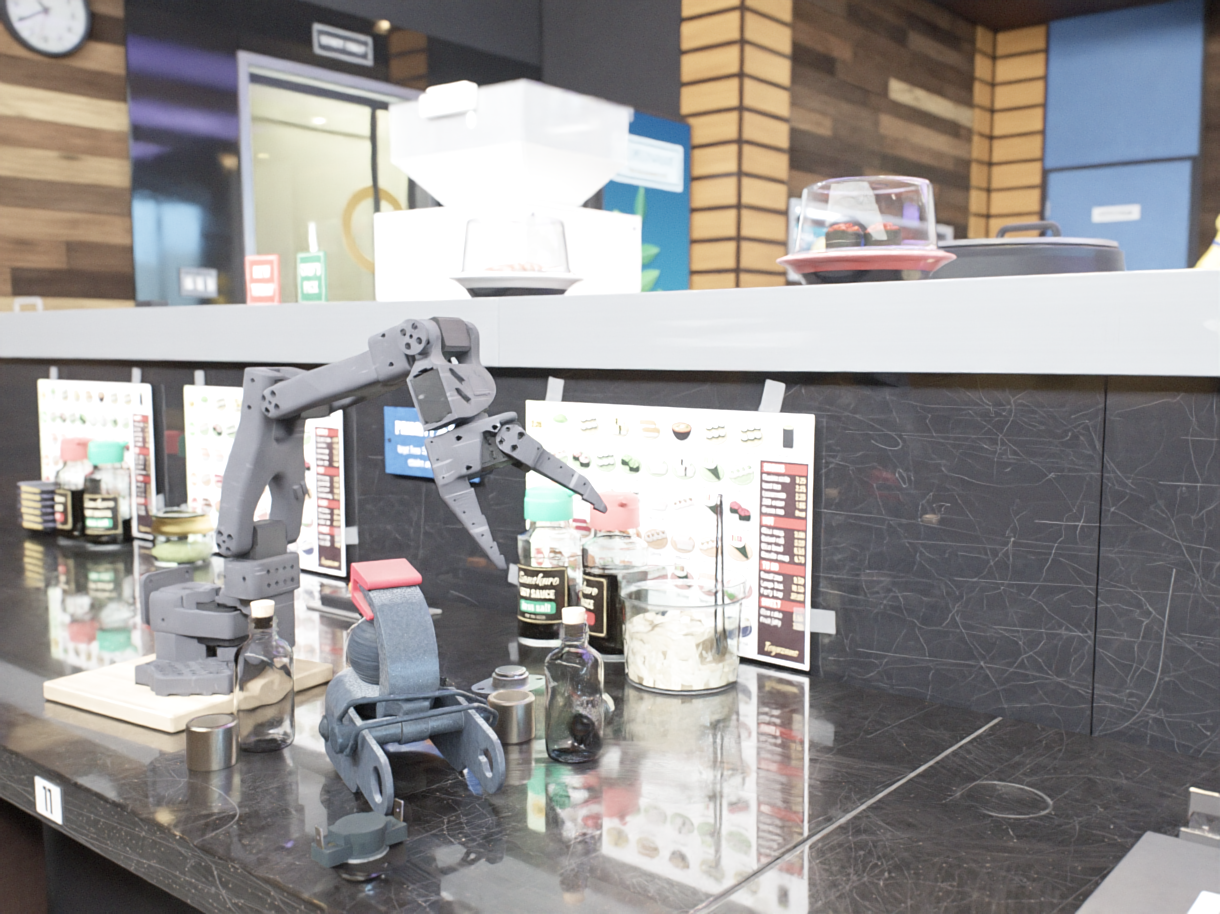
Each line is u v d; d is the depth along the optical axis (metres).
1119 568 0.826
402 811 0.627
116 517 1.584
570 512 1.072
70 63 4.019
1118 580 0.827
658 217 5.086
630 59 5.469
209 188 4.454
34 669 0.999
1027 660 0.873
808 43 5.699
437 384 0.757
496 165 1.923
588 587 1.020
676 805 0.703
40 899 1.946
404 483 1.312
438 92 1.940
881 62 6.297
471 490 0.772
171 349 1.559
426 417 0.764
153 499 1.637
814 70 5.768
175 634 0.912
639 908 0.576
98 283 4.148
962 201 7.232
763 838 0.657
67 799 0.748
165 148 4.307
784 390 0.986
